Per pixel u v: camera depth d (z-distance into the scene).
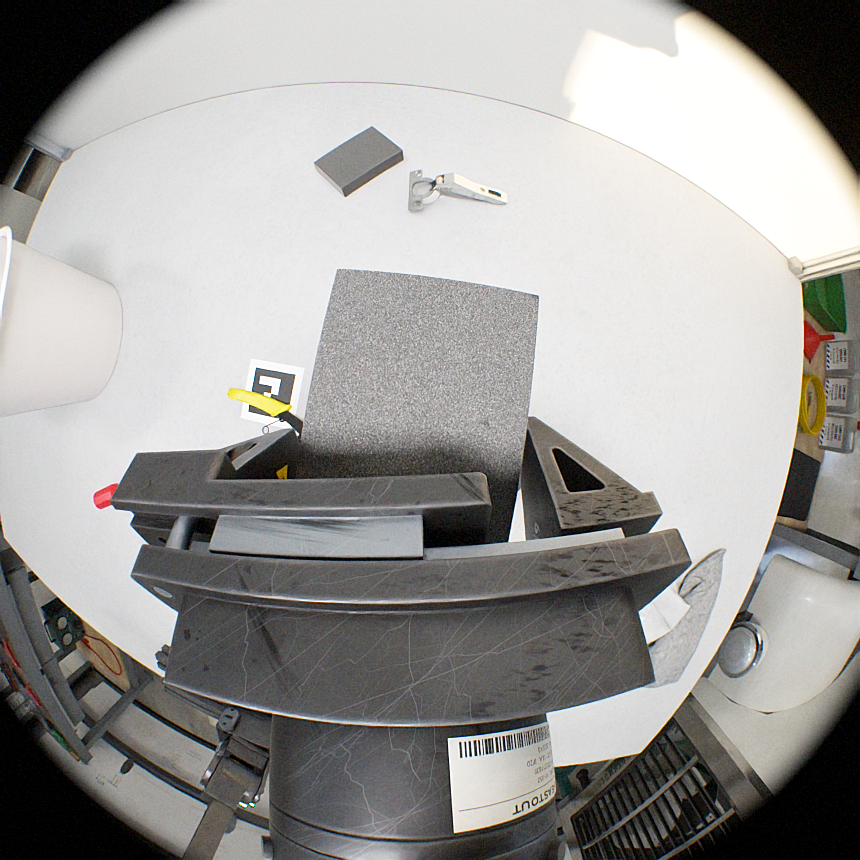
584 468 0.097
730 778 0.368
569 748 0.477
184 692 0.424
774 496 0.427
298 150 0.378
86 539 0.437
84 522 0.434
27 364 0.216
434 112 0.372
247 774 0.275
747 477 0.423
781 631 0.644
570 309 0.402
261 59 0.281
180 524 0.061
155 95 0.291
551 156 0.379
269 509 0.059
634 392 0.412
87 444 0.419
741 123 0.190
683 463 0.421
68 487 0.428
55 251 0.379
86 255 0.385
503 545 0.061
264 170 0.381
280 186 0.385
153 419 0.415
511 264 0.397
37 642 0.571
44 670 0.553
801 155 0.153
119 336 0.396
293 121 0.371
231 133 0.370
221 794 0.220
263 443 0.098
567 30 0.188
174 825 0.609
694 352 0.405
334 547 0.056
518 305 0.110
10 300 0.159
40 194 1.044
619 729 0.474
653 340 0.405
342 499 0.060
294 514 0.060
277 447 0.101
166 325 0.403
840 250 0.236
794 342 0.399
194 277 0.396
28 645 0.481
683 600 0.420
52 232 0.373
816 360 0.995
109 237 0.384
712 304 0.398
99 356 0.359
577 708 0.463
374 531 0.058
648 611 0.418
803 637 0.550
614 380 0.410
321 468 0.109
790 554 1.306
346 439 0.109
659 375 0.409
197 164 0.375
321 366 0.110
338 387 0.110
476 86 0.347
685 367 0.408
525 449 0.115
